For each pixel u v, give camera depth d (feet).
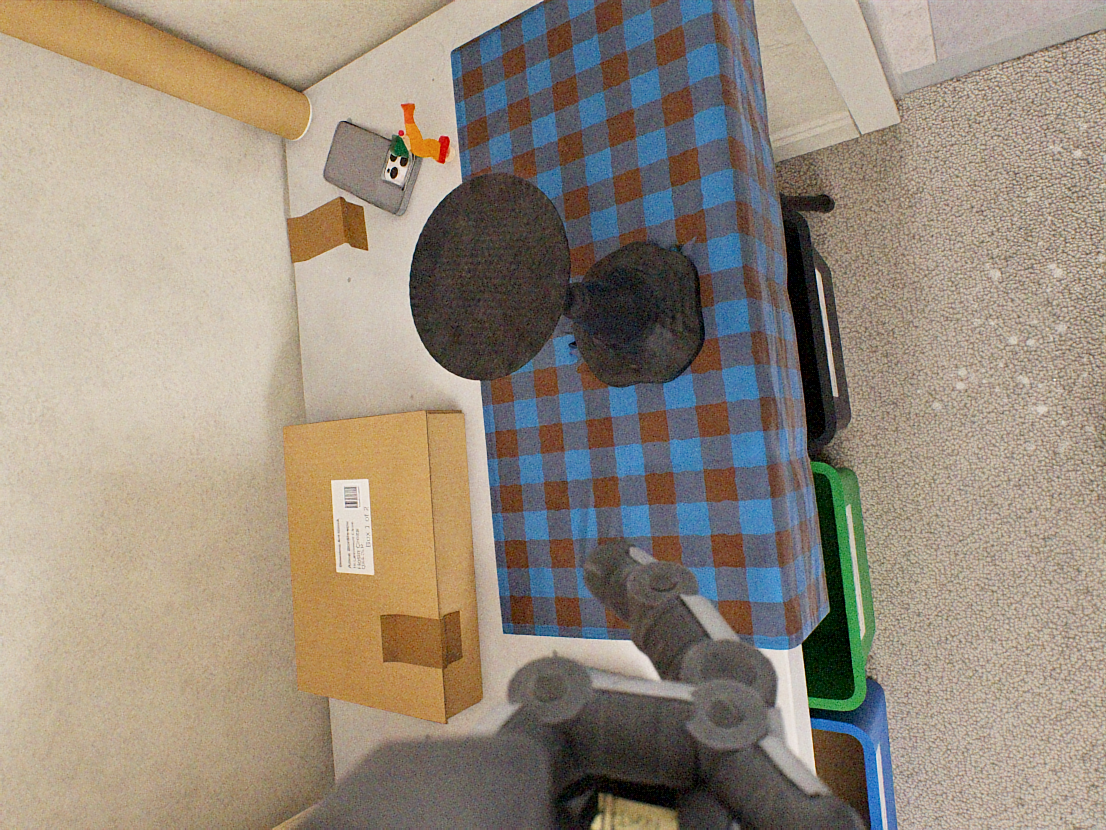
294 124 2.806
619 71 2.038
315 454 2.513
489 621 2.332
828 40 2.918
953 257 3.660
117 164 2.417
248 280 2.801
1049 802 3.433
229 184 2.777
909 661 3.790
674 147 1.943
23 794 1.986
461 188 1.449
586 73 2.102
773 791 0.368
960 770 3.653
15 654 2.012
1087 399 3.344
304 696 2.795
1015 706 3.515
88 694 2.158
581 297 1.665
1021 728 3.500
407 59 2.531
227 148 2.787
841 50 3.005
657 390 1.977
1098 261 3.315
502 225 1.419
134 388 2.383
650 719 0.417
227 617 2.566
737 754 0.392
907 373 3.788
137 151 2.481
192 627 2.454
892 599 3.837
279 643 2.731
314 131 2.832
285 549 2.802
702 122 1.888
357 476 2.387
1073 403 3.375
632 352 1.913
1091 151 3.325
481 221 1.452
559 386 2.165
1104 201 3.299
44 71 2.252
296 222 2.336
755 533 1.814
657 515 1.980
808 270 3.227
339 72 2.744
